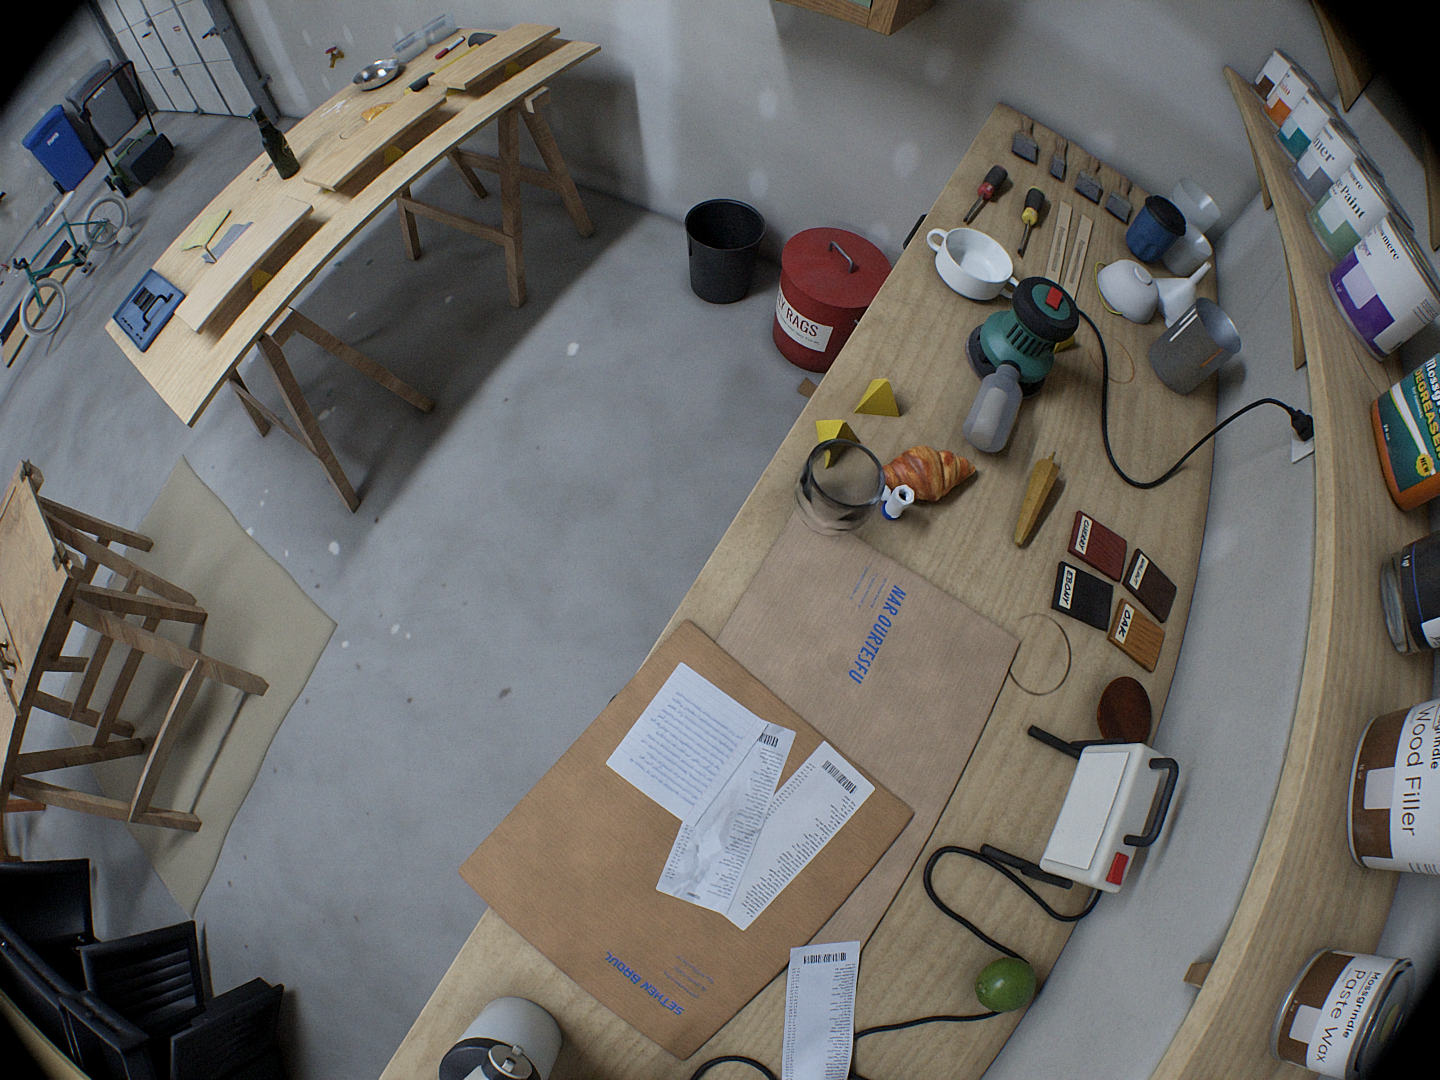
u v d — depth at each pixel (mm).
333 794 1337
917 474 627
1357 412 265
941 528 647
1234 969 161
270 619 1462
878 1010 493
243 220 1001
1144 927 418
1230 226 819
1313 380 282
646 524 1587
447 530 1562
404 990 1189
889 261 1600
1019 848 546
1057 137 930
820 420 668
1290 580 450
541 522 1579
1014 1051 455
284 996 1131
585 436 1656
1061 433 694
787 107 1286
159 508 1543
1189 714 541
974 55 891
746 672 586
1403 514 242
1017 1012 487
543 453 1637
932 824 550
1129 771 433
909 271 759
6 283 2051
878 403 670
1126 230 848
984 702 588
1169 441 706
